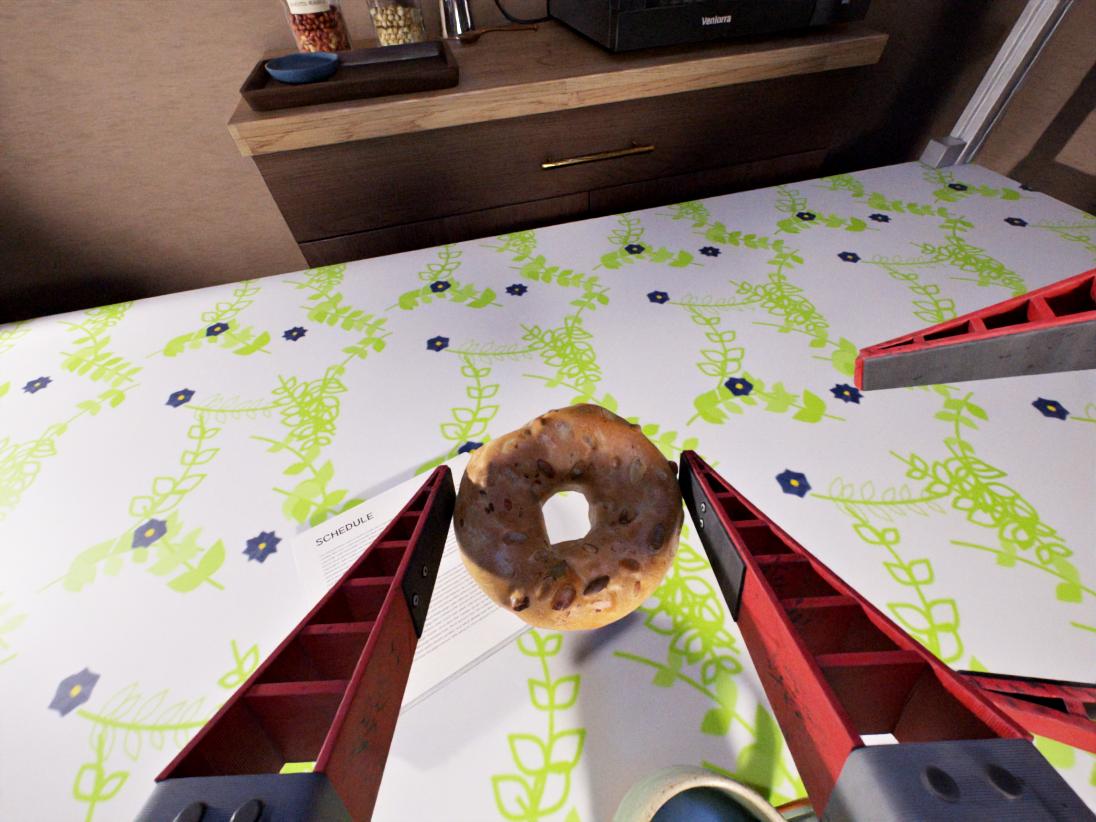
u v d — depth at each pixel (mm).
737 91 765
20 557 362
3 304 1036
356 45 844
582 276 587
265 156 636
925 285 546
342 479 398
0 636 323
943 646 296
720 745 267
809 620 104
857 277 562
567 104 675
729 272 579
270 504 385
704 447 405
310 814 73
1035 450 389
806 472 384
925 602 314
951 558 332
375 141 662
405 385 471
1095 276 125
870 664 89
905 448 396
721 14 681
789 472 385
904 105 1024
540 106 666
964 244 600
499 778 261
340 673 111
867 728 99
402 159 690
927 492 368
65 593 342
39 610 334
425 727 278
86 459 424
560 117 712
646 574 156
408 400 457
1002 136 869
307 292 588
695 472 156
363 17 859
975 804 68
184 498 392
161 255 1057
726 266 589
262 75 669
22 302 1044
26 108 816
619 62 694
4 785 268
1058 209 648
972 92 897
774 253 604
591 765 263
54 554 363
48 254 990
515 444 165
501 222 813
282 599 332
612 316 531
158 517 381
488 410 444
